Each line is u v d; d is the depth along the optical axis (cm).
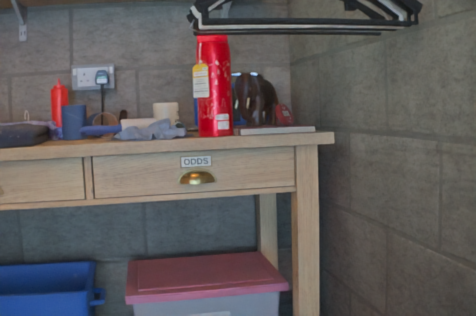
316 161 139.8
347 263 147.7
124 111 175.0
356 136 137.2
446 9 92.0
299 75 181.0
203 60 130.8
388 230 122.2
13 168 124.8
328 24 94.7
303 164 139.1
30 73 173.0
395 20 94.2
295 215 141.9
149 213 185.6
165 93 183.2
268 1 187.7
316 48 162.6
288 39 190.5
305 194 139.9
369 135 129.5
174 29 181.7
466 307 90.8
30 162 125.6
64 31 174.1
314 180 140.1
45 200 127.2
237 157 136.2
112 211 182.9
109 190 130.3
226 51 131.7
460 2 87.4
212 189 135.6
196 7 89.7
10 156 120.3
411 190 110.4
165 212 186.7
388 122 119.5
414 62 105.8
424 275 105.9
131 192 131.5
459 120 91.5
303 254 141.3
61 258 180.5
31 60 172.6
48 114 175.4
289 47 189.8
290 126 136.8
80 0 168.1
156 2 179.7
